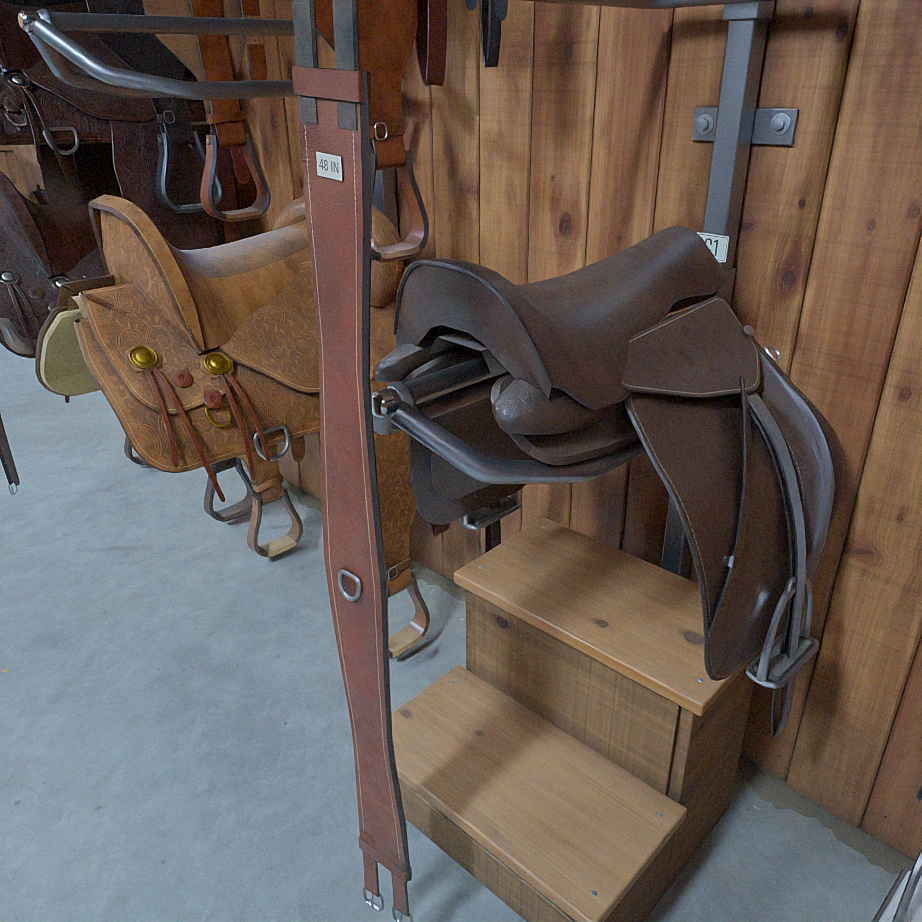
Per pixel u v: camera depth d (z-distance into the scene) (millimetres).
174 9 1474
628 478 1425
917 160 932
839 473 1032
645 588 1236
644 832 1068
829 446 1022
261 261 1397
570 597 1218
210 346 1294
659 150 1172
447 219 1546
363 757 968
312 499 2347
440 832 1201
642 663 1080
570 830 1073
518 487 1406
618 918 1068
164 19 1216
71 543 2150
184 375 1257
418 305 826
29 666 1702
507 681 1292
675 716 1055
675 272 973
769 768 1399
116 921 1184
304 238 1470
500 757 1189
